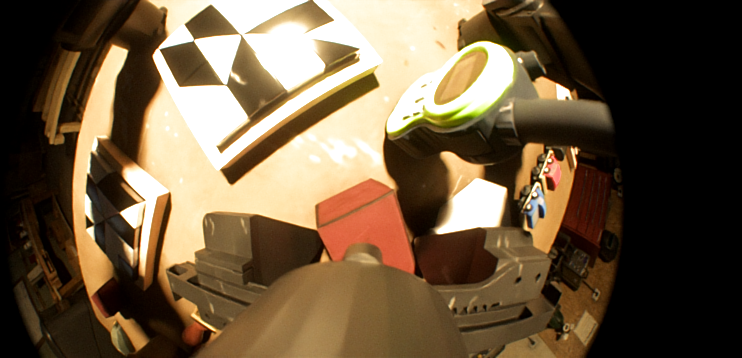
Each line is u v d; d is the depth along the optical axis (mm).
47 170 815
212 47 95
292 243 104
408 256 115
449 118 56
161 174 151
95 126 129
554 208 162
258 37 94
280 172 152
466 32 91
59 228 850
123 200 124
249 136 123
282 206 160
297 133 144
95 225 133
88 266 195
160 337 215
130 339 256
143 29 79
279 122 124
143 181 135
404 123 98
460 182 154
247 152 148
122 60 107
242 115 110
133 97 126
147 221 140
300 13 89
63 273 799
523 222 133
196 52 95
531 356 445
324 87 115
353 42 96
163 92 129
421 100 84
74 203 158
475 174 151
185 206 160
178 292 68
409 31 115
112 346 534
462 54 54
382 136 144
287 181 154
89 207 126
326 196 158
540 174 124
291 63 101
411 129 95
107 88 116
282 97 115
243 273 69
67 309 307
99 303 151
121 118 131
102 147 118
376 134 144
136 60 112
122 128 135
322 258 173
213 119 110
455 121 54
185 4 96
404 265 117
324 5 94
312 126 143
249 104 108
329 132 144
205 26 88
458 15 98
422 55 122
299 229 110
